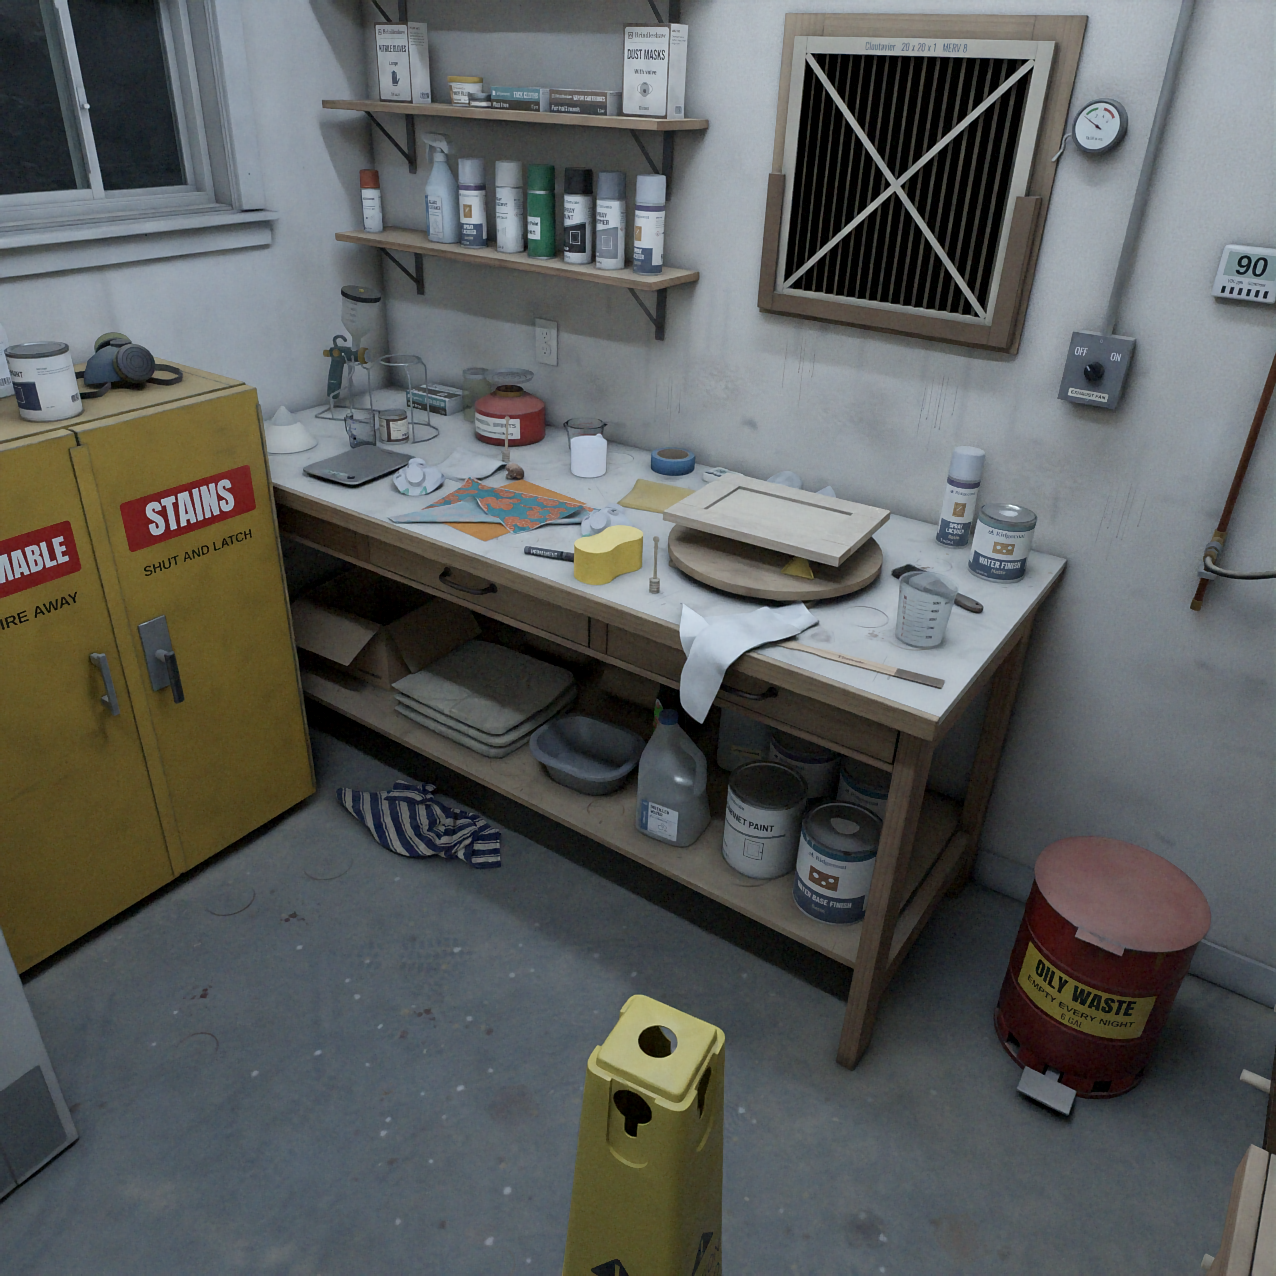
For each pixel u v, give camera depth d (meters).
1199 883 2.190
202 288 2.455
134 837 2.234
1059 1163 1.862
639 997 1.012
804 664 1.674
